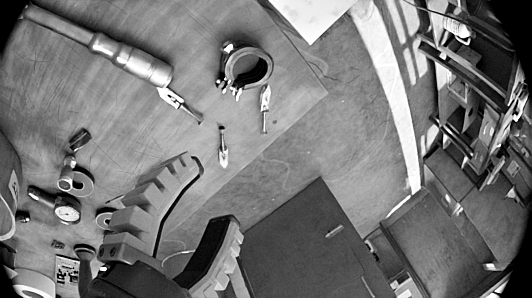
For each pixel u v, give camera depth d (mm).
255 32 259
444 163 2632
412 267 3905
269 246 2101
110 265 84
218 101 306
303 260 1861
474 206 2147
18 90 175
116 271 82
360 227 3668
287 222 2106
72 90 216
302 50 1246
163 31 221
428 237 3948
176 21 219
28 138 218
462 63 1104
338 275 1638
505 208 1810
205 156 361
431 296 3356
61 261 396
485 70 1402
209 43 250
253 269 2088
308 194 2110
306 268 1813
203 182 396
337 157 2041
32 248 342
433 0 978
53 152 250
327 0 407
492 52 1162
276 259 2003
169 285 87
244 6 233
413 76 1697
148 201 109
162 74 229
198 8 218
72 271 436
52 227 331
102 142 277
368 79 1554
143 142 304
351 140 1953
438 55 1358
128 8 188
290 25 453
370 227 3935
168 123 300
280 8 395
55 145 246
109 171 311
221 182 412
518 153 1444
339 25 1194
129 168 322
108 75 227
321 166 2041
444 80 1582
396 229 4476
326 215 1923
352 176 2371
